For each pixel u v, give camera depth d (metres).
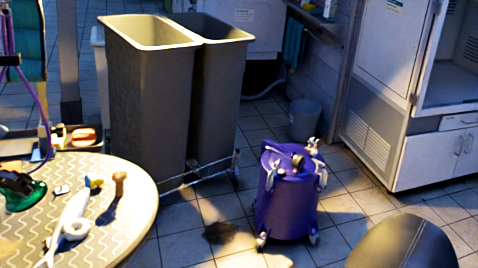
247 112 3.007
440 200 2.374
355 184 2.379
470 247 2.037
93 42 2.239
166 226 1.825
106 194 1.113
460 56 2.990
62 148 1.351
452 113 2.423
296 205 1.745
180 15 2.106
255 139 2.664
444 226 2.157
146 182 1.187
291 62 3.002
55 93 2.785
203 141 1.941
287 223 1.767
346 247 1.892
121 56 1.691
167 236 1.772
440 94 2.379
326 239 1.919
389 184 2.261
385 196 2.319
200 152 1.966
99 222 1.016
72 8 2.183
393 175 2.227
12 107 2.528
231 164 2.138
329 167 2.502
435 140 2.263
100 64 2.314
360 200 2.244
